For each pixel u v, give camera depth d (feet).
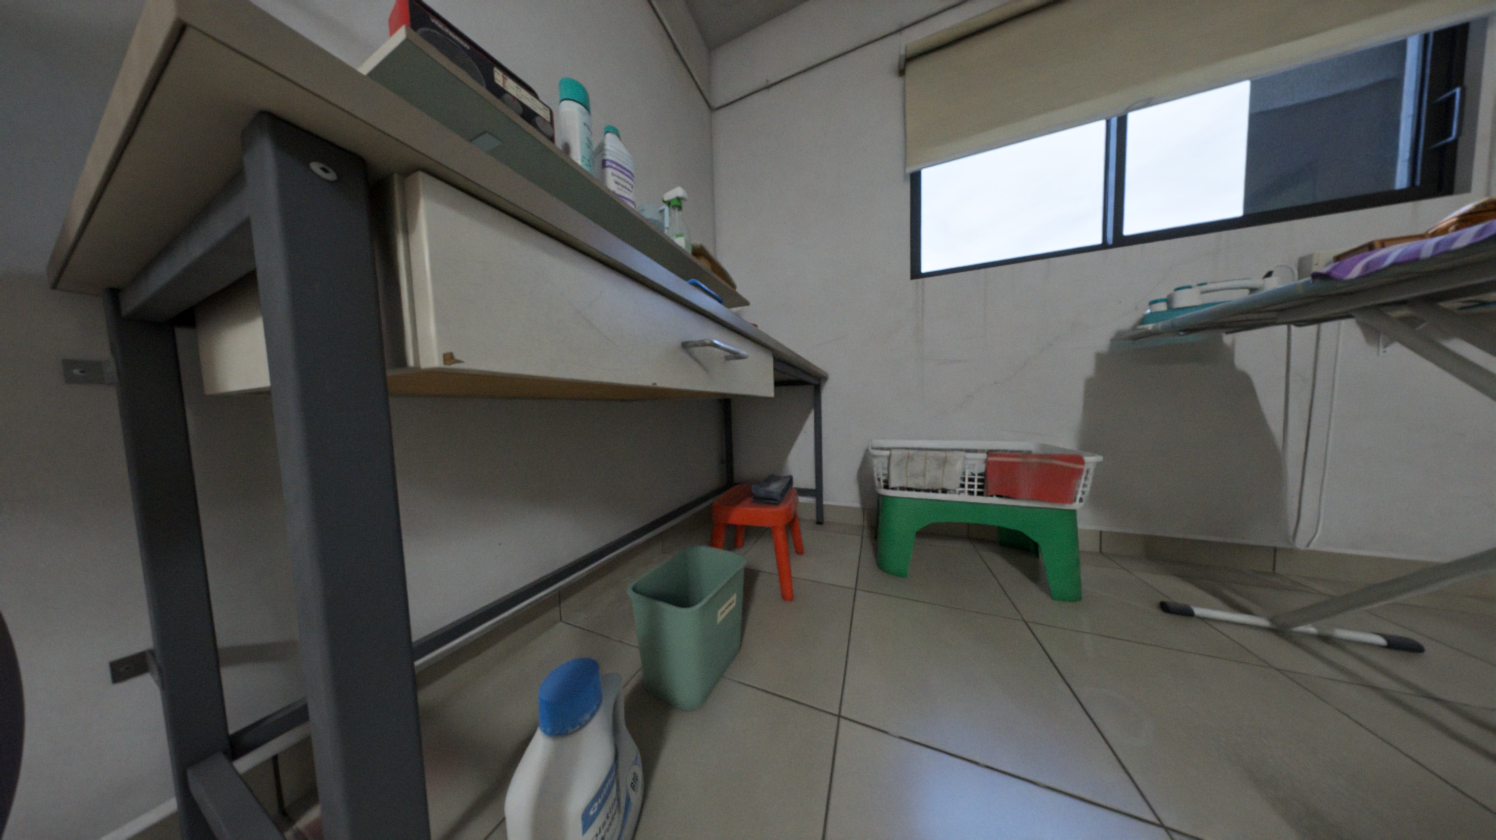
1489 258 1.376
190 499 1.104
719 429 5.257
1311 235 2.906
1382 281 1.626
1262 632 2.313
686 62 4.332
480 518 2.105
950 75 3.759
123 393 1.008
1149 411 3.385
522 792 0.981
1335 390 2.793
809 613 2.632
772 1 4.410
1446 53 2.646
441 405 1.921
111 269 0.878
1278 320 2.116
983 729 1.664
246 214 0.519
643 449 3.562
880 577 3.163
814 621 2.532
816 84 4.443
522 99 1.691
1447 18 2.492
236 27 0.362
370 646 0.518
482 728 1.724
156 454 1.052
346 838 0.494
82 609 1.054
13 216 0.973
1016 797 1.374
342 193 0.493
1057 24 3.380
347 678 0.495
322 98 0.419
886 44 4.088
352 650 0.500
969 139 3.719
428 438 1.864
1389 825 1.260
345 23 1.583
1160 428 3.362
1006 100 3.568
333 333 0.484
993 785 1.419
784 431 4.952
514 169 1.842
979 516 2.934
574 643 2.345
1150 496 3.425
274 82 0.399
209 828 1.131
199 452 1.236
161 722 1.168
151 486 1.045
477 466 2.091
